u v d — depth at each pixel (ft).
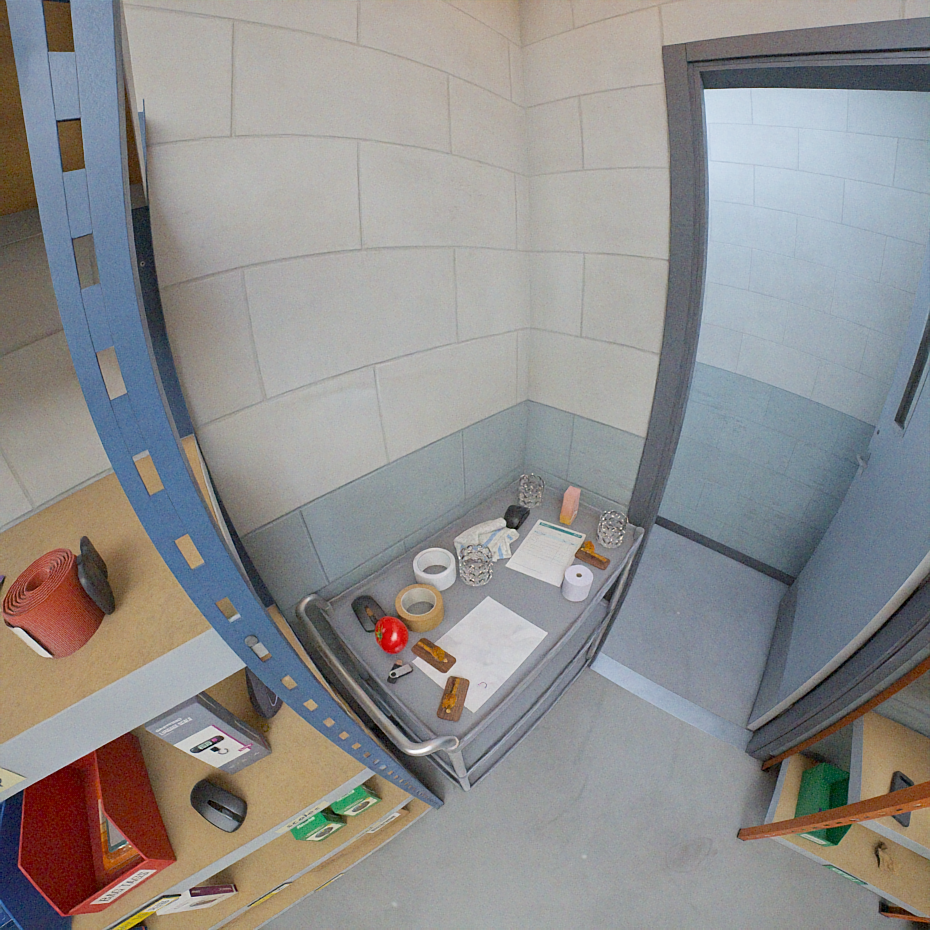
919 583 1.267
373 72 1.191
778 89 1.965
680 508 6.605
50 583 0.381
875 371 2.872
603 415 2.991
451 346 2.572
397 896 1.794
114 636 0.463
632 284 2.305
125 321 0.298
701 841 1.925
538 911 1.626
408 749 1.353
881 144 1.423
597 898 1.659
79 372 0.266
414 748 1.358
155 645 0.478
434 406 2.668
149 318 1.062
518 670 2.023
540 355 3.213
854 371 3.165
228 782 0.994
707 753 2.921
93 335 0.267
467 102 1.695
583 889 1.782
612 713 3.799
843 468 3.739
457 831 2.556
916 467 1.648
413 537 3.006
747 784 2.336
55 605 0.364
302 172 1.306
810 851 1.113
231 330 1.433
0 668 0.272
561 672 3.013
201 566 0.495
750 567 5.661
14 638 0.346
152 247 0.881
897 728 1.135
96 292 0.249
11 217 0.403
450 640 2.247
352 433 2.222
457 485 3.200
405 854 2.265
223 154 0.974
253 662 0.628
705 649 4.377
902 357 2.161
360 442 2.292
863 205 2.039
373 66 1.165
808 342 3.640
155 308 1.067
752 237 3.613
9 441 0.674
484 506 3.500
